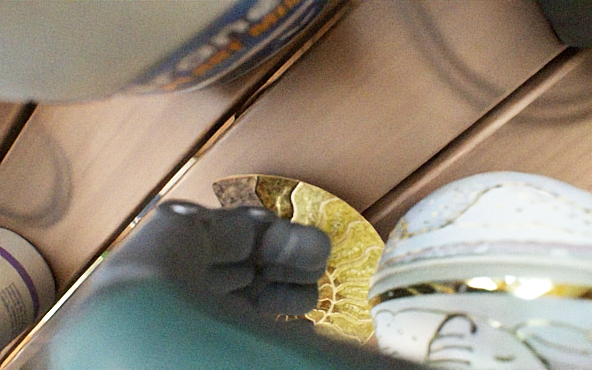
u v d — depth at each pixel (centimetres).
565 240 6.4
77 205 14.7
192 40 5.2
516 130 12.1
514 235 6.8
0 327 13.0
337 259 13.0
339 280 13.3
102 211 14.7
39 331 17.9
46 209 14.9
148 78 5.7
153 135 13.3
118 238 60.2
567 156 12.3
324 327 14.2
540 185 7.9
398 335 8.0
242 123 12.9
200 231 6.2
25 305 14.3
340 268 13.1
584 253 6.1
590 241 6.3
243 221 7.6
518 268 6.3
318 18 11.5
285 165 13.3
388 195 14.4
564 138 12.1
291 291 10.3
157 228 5.4
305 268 8.1
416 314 7.5
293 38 10.9
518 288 6.1
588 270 5.9
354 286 13.4
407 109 12.2
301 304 10.2
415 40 11.4
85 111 13.2
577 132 12.0
